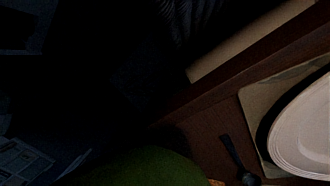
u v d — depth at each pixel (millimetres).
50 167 2033
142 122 221
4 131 1635
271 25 280
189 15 161
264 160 172
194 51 390
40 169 2028
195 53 346
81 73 1003
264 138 150
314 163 140
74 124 1419
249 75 117
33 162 1880
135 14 709
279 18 271
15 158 1896
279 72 109
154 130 183
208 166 211
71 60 951
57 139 1684
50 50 933
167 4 108
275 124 115
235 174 211
